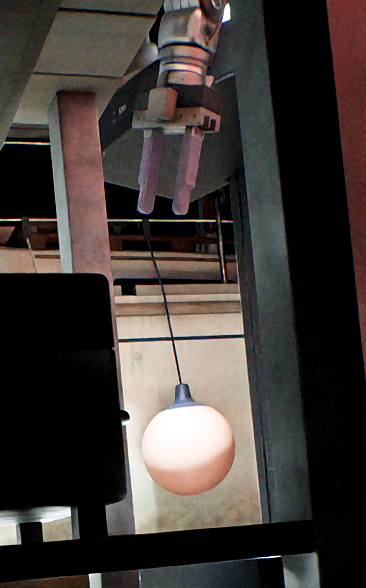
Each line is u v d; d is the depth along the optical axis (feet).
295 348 1.950
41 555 1.791
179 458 10.257
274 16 1.967
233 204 5.256
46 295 2.282
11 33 2.393
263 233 2.044
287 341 1.980
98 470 2.295
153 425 10.535
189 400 10.648
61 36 3.165
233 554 1.897
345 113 2.823
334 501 1.946
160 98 3.793
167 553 1.859
